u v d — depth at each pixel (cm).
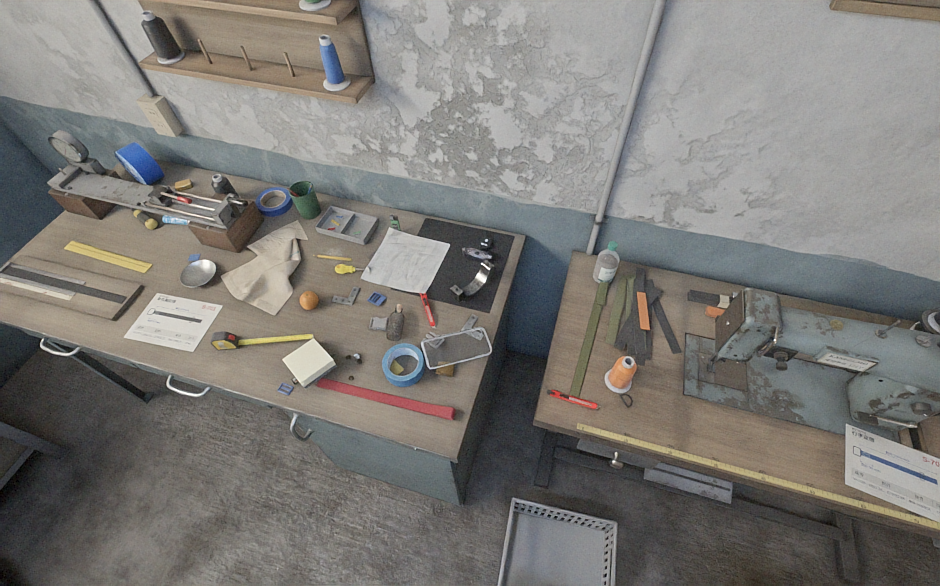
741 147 102.3
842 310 127.9
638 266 138.2
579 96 103.9
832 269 121.3
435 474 134.1
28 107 168.1
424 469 133.1
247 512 169.9
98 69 141.9
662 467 168.5
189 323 126.6
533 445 182.4
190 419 191.0
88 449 184.5
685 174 111.7
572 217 133.4
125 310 129.6
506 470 177.0
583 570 156.9
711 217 119.4
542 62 100.2
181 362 119.8
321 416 110.6
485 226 147.3
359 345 121.8
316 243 143.1
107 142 171.1
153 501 172.7
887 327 93.2
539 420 111.2
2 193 186.0
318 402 112.7
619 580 155.6
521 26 95.5
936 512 98.0
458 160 128.9
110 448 184.6
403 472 145.2
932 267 112.2
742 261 128.0
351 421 109.8
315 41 110.7
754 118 96.6
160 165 166.5
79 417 192.4
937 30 76.7
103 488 175.7
